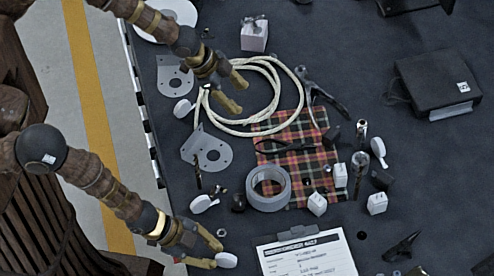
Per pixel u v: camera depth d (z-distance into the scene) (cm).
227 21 220.9
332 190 187.0
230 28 219.3
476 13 219.9
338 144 195.1
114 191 149.6
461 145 193.8
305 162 191.9
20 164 139.8
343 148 194.3
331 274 174.1
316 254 177.1
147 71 210.9
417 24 218.1
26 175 189.2
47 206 203.9
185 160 193.4
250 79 208.2
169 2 223.6
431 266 174.9
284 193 181.7
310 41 215.5
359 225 181.5
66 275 230.4
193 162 193.0
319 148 194.3
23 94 169.6
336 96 204.0
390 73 208.0
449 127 197.1
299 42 215.4
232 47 215.1
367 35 216.2
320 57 212.0
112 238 294.3
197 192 188.1
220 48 215.0
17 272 213.0
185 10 221.5
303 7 223.2
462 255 176.3
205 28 219.2
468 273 173.7
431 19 219.0
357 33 216.8
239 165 192.3
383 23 218.7
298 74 206.1
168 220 163.0
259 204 181.9
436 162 191.1
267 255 177.3
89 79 340.5
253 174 185.0
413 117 199.3
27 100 169.7
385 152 193.2
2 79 164.6
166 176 191.1
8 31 164.5
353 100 203.0
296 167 191.2
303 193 186.8
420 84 200.4
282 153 193.7
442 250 177.1
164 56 208.5
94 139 321.5
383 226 181.2
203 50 168.1
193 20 219.1
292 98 204.0
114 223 298.1
